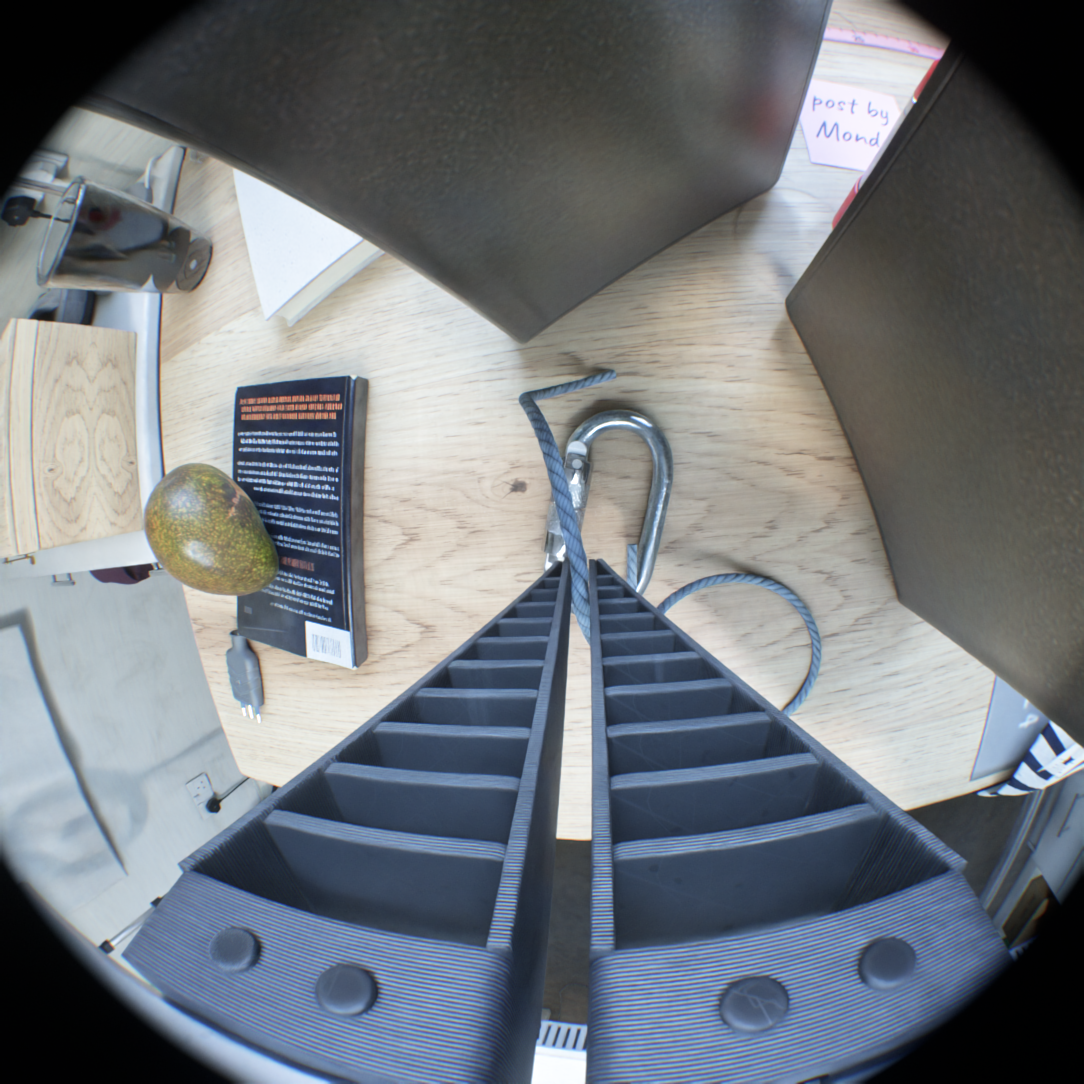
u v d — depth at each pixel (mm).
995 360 76
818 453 216
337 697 315
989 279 64
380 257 259
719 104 112
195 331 309
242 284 290
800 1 63
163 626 1136
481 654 83
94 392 306
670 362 229
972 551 121
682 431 232
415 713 64
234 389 303
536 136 101
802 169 190
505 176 112
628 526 246
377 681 302
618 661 71
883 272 108
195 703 1200
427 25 53
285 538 280
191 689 1197
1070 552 67
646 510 243
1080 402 51
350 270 262
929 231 76
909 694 216
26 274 372
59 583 620
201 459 321
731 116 121
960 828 852
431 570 278
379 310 264
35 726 617
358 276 265
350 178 84
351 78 57
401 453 273
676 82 96
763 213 202
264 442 275
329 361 277
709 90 103
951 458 117
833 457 214
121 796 836
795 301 189
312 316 277
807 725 235
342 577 271
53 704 711
